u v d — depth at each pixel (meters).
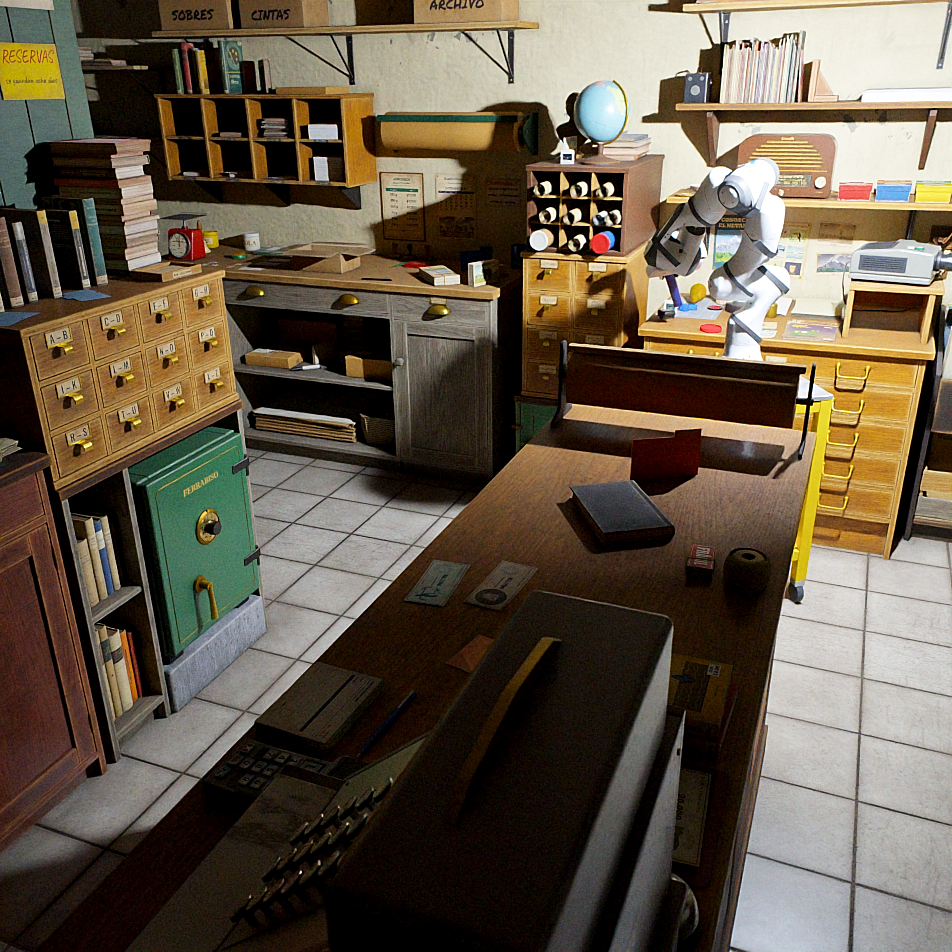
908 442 3.368
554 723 0.557
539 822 0.484
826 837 2.287
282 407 4.689
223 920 0.778
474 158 4.272
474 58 4.103
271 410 4.649
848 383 3.370
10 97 2.440
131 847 2.287
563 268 3.668
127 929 0.939
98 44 4.813
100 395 2.328
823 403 2.978
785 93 3.484
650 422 2.260
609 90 3.426
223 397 2.786
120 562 2.539
